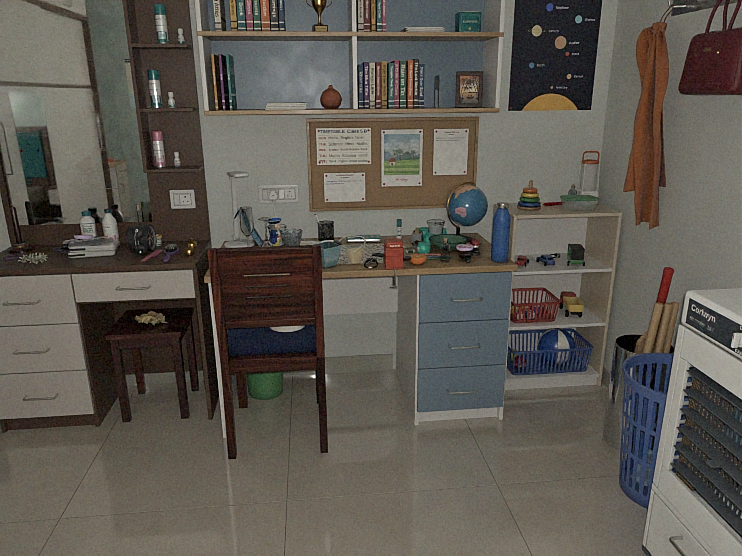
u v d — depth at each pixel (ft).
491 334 8.234
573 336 10.497
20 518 6.771
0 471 7.624
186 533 6.520
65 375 8.281
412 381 8.652
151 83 8.299
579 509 6.852
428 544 6.336
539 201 9.151
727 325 4.551
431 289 7.929
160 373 9.883
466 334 8.191
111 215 8.781
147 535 6.495
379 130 9.063
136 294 8.039
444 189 9.458
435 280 7.896
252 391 9.369
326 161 9.104
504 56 8.968
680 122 7.530
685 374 5.111
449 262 8.053
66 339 8.124
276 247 6.974
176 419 8.820
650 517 5.746
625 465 7.512
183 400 8.738
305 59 8.649
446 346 8.214
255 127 8.884
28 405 8.356
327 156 9.082
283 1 7.941
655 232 8.172
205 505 6.964
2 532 6.555
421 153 9.227
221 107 8.418
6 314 7.927
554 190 9.703
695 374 5.005
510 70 9.036
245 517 6.761
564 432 8.409
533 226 9.781
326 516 6.768
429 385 8.372
